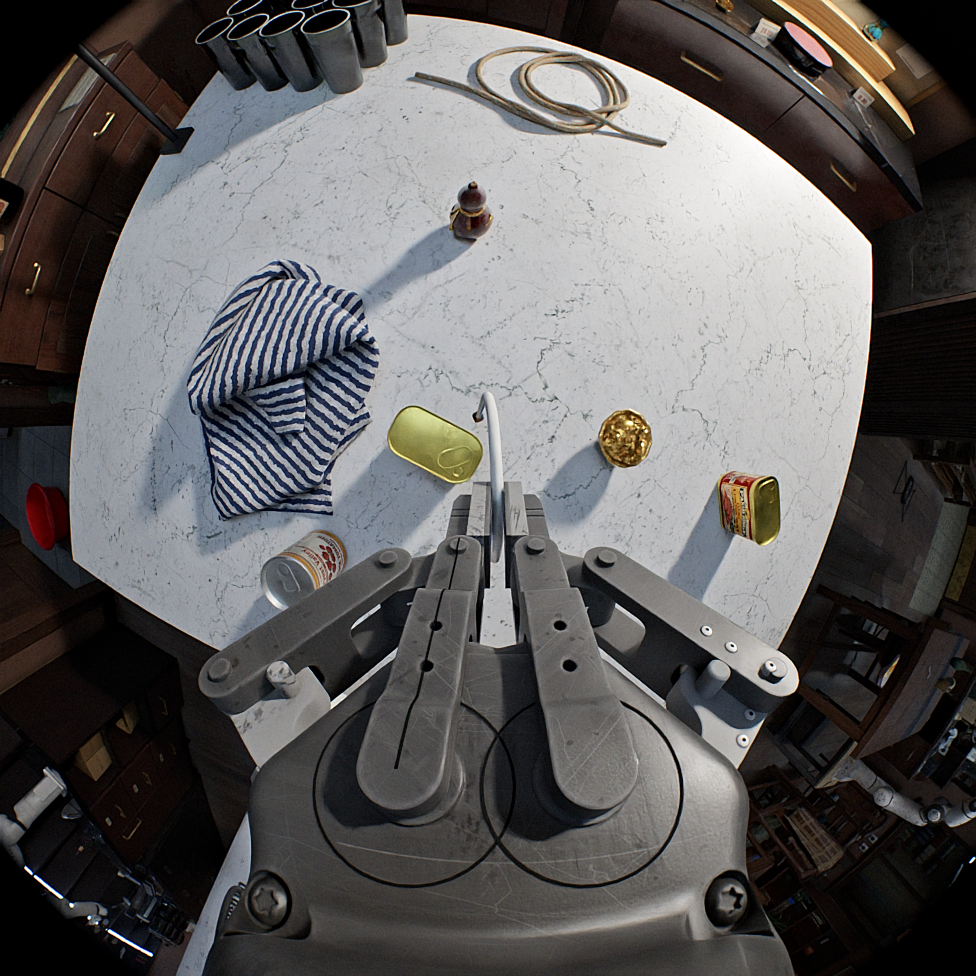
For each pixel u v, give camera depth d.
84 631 0.926
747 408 0.449
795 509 0.487
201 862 1.108
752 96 0.337
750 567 0.496
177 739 1.163
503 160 0.365
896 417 0.899
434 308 0.398
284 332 0.334
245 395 0.390
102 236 0.447
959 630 1.426
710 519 0.473
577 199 0.382
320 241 0.368
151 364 0.369
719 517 0.474
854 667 1.639
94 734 0.644
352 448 0.419
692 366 0.433
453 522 0.108
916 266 0.413
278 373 0.346
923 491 1.445
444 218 0.377
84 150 0.250
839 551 1.404
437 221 0.377
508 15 0.363
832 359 0.448
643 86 0.341
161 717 1.050
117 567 0.413
